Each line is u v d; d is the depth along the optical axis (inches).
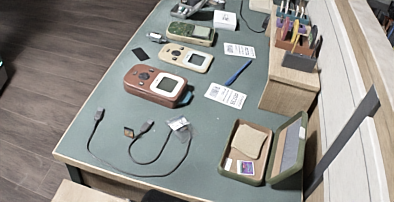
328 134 21.36
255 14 43.11
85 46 81.66
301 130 21.28
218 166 22.84
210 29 36.33
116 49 82.13
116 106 26.90
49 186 50.68
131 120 25.96
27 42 80.43
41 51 78.07
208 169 23.35
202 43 34.99
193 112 27.53
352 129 17.58
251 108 28.81
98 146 23.57
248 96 29.98
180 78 28.88
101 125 25.13
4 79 65.55
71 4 98.44
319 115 24.55
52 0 99.71
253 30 39.31
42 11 93.63
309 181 22.76
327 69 25.14
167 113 27.06
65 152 22.68
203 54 33.54
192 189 21.91
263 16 43.03
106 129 24.90
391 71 15.56
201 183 22.37
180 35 35.01
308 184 22.77
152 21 38.07
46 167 53.39
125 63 31.38
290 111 28.08
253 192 22.26
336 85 22.10
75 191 20.84
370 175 13.69
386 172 12.91
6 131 57.63
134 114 26.50
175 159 23.66
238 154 24.53
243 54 35.02
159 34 33.97
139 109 26.99
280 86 26.41
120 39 85.79
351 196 15.05
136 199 25.72
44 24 87.93
